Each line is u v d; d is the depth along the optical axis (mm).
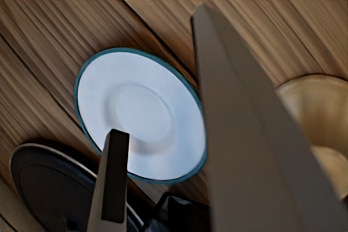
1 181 459
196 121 211
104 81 227
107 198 81
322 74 173
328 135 149
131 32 211
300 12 160
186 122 216
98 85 232
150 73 206
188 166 237
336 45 161
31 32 251
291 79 184
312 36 165
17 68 285
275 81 189
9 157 396
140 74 210
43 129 319
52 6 226
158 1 191
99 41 226
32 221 464
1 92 320
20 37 260
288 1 160
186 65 208
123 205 83
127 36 214
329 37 161
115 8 206
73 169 297
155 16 198
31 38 254
